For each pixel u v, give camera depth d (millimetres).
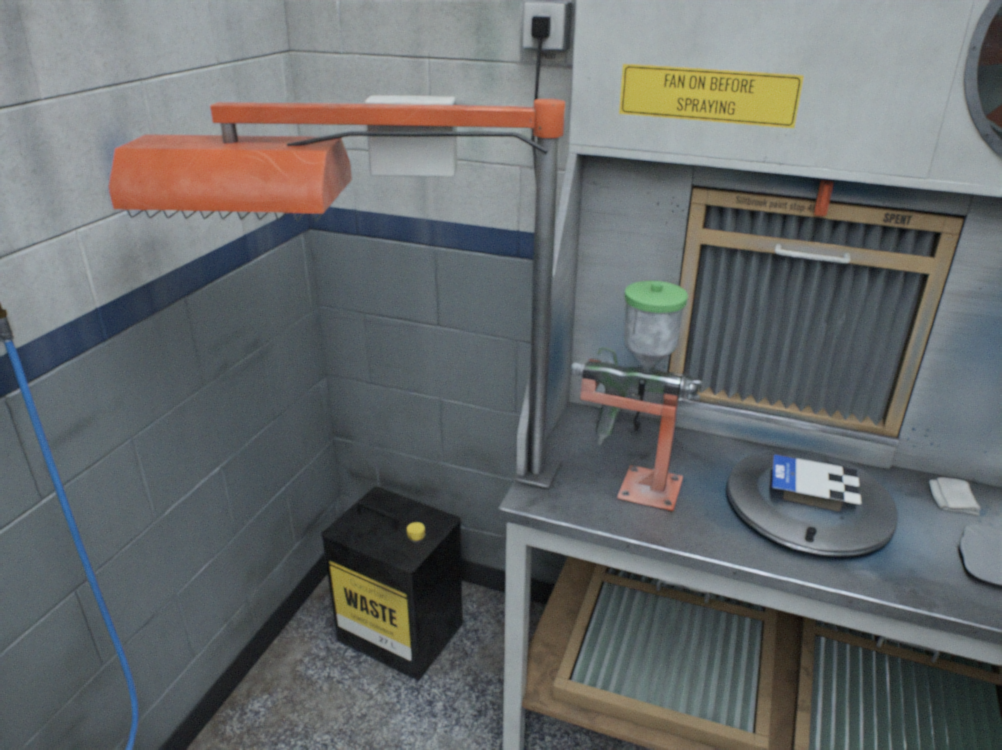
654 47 1289
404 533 2016
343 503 2459
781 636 1859
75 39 1258
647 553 1334
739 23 1227
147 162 1180
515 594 1529
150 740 1764
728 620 1882
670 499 1426
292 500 2171
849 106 1224
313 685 2067
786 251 1379
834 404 1524
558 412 1663
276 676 2091
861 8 1157
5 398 1264
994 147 1174
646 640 1835
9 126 1178
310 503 2269
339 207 1948
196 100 1544
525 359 1958
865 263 1373
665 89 1313
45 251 1281
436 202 1843
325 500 2350
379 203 1901
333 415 2294
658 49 1288
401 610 1977
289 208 1174
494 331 1953
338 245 2003
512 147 1712
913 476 1501
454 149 1232
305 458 2196
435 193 1833
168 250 1548
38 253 1269
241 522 1957
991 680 1689
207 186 1167
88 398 1424
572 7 1531
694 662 1785
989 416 1416
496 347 1973
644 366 1338
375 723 1967
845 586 1240
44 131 1237
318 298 2109
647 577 1997
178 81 1489
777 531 1319
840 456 1545
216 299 1714
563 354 1610
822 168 1283
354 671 2109
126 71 1368
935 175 1226
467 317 1963
